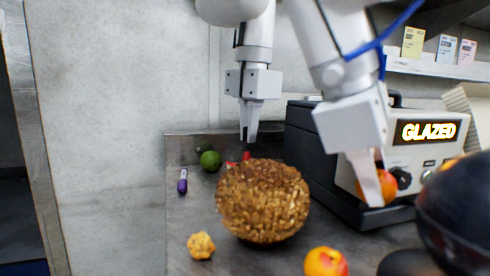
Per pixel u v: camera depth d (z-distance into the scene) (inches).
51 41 22.76
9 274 50.95
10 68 22.05
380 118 9.39
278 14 29.76
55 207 26.47
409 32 31.13
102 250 29.69
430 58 33.89
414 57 32.53
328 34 9.02
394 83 39.18
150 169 29.25
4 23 21.07
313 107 19.60
